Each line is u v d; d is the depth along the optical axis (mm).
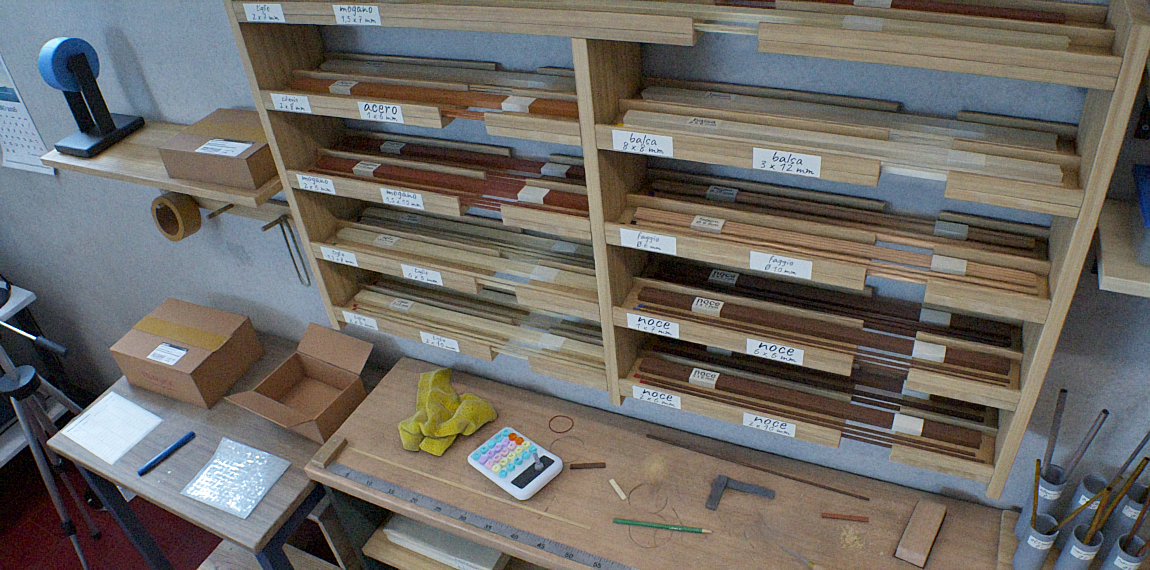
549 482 1388
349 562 1945
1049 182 784
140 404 1737
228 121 1402
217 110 1452
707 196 1096
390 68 1210
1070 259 792
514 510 1346
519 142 1233
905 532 1190
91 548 2342
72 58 1436
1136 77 667
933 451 1052
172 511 1495
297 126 1268
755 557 1223
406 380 1636
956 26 773
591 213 1042
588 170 1003
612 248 1086
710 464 1384
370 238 1353
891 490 1293
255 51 1158
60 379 2400
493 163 1229
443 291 1462
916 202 1006
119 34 1507
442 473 1427
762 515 1286
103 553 2324
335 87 1172
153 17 1433
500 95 1080
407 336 1380
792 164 875
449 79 1168
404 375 1649
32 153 1946
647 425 1473
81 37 1569
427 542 1590
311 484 1521
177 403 1730
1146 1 757
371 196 1209
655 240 1022
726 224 1034
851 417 1113
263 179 1312
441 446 1458
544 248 1285
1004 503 1229
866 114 938
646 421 1488
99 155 1503
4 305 2200
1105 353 1003
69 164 1492
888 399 1138
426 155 1281
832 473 1337
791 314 1090
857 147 879
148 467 1567
